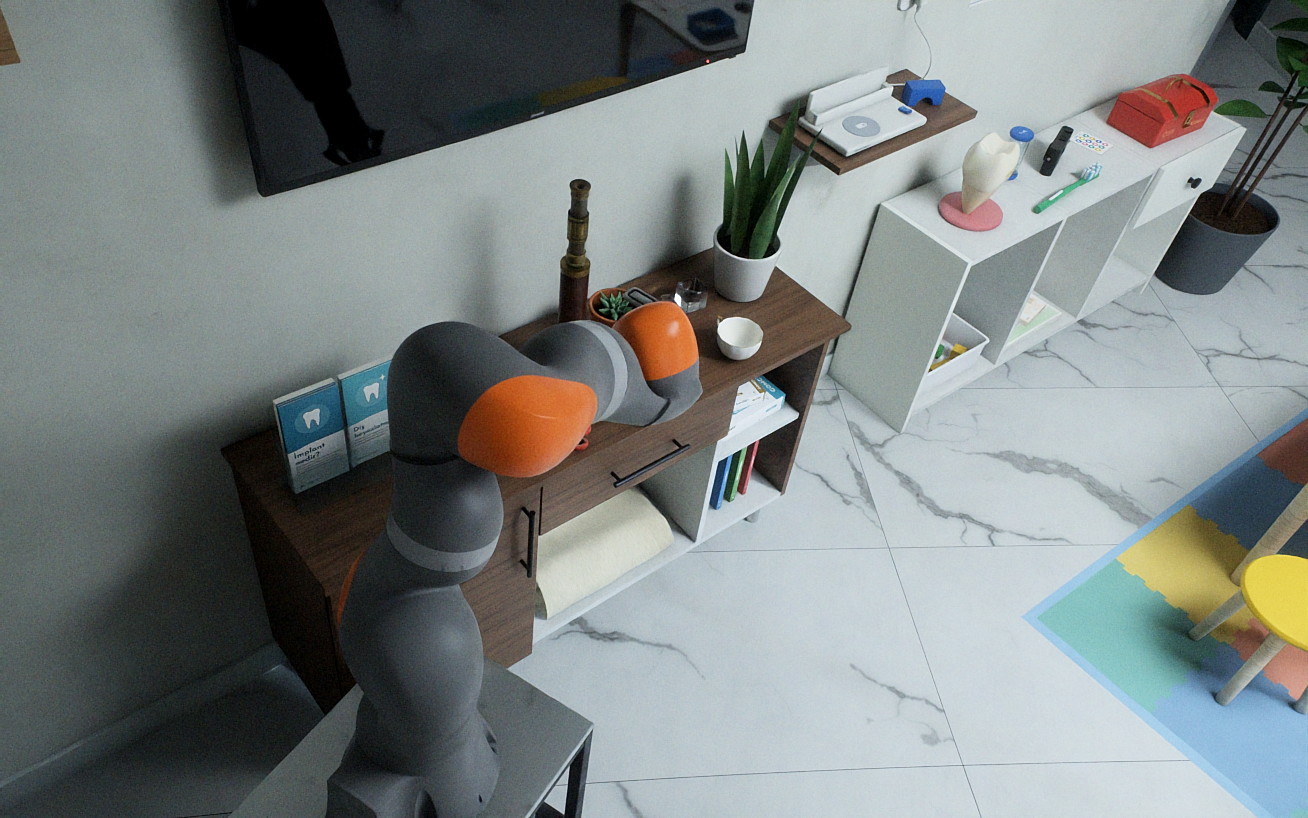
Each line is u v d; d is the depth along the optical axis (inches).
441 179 75.46
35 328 64.04
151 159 61.99
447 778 63.61
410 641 55.06
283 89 61.44
